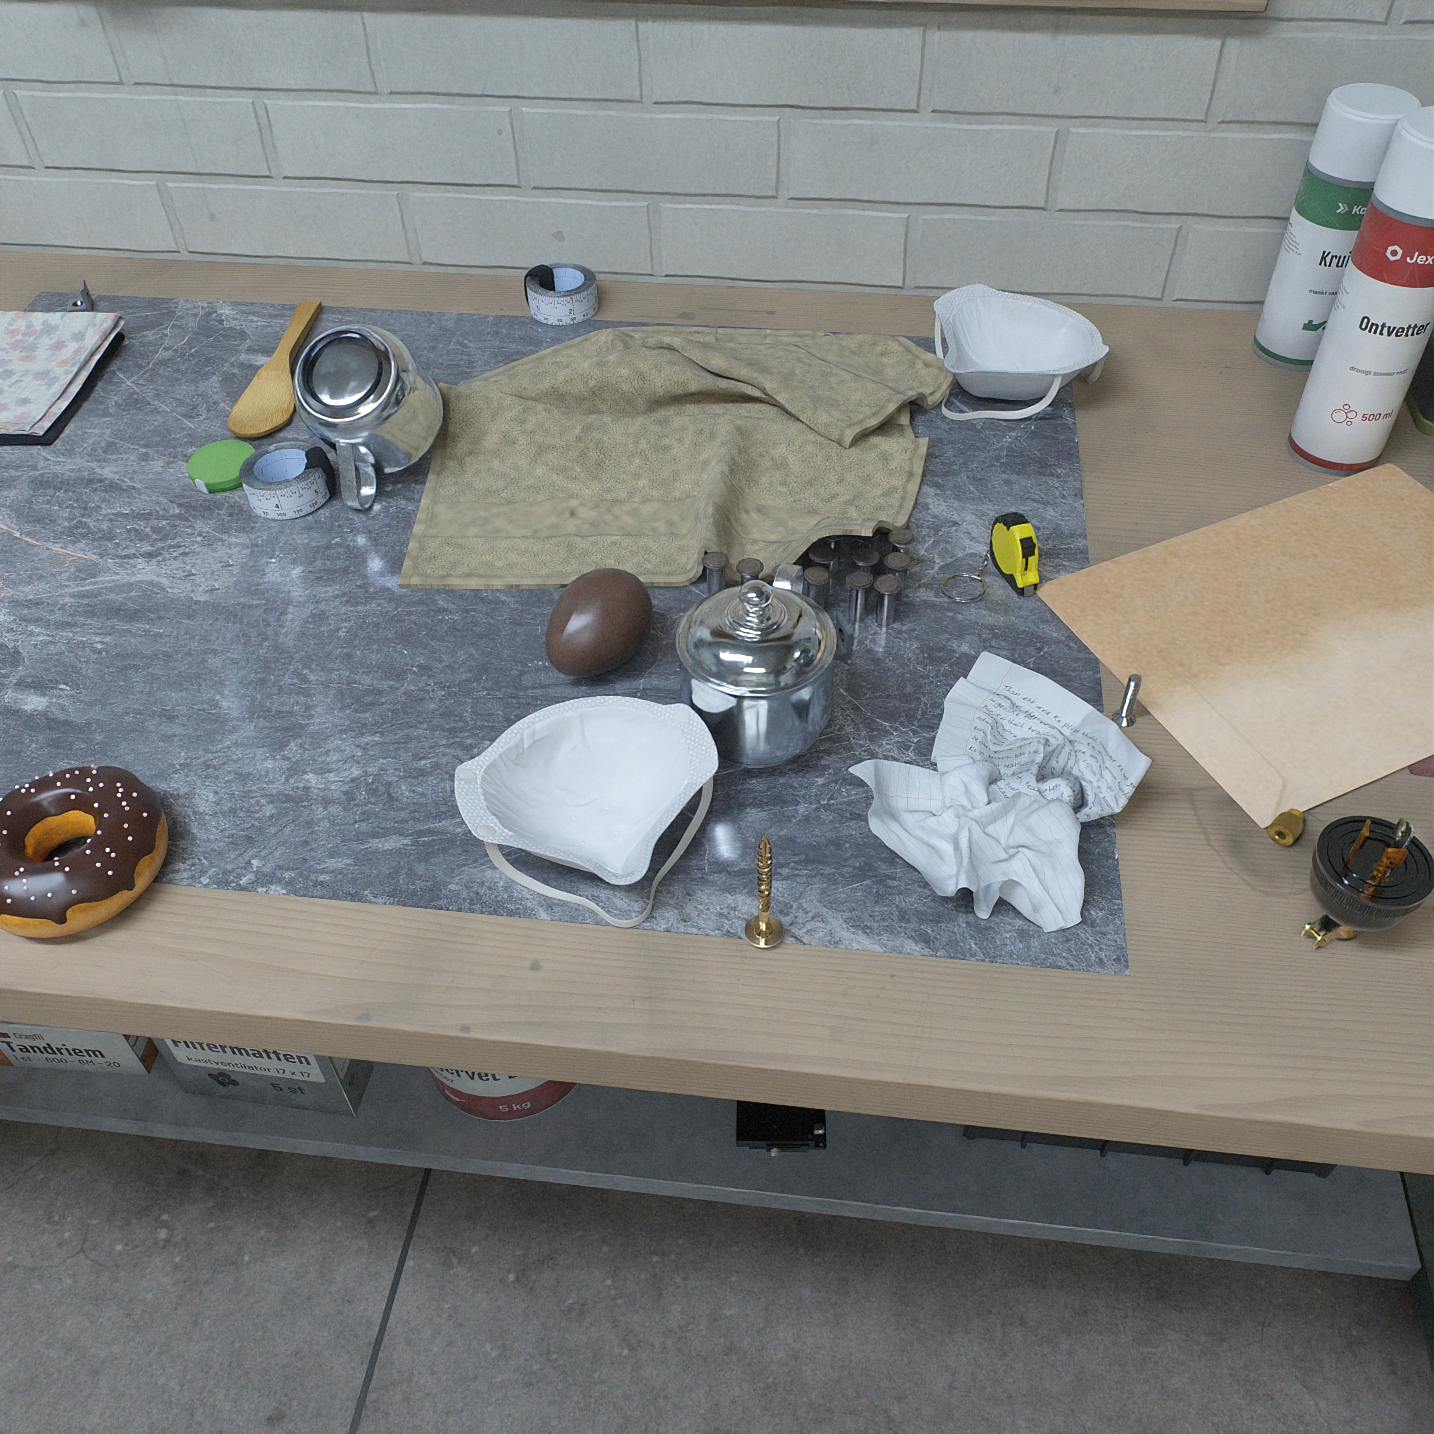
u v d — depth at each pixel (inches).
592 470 38.31
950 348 39.92
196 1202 60.36
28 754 31.45
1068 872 27.71
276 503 36.99
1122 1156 53.61
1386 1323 55.94
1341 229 38.58
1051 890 27.87
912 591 34.94
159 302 45.90
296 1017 26.57
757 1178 53.23
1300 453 38.45
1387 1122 24.62
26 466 39.41
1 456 39.78
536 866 28.94
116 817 28.00
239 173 45.56
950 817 28.76
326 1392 54.73
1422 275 33.64
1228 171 41.43
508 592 35.17
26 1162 61.80
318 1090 53.99
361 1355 55.71
